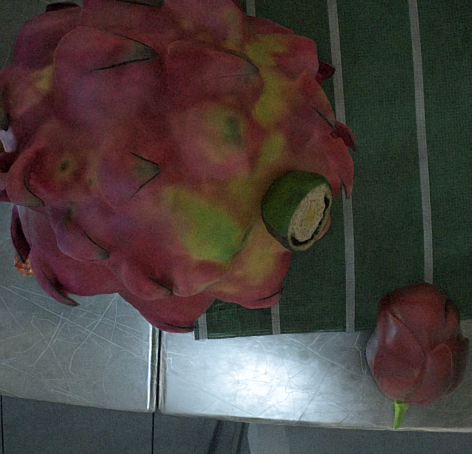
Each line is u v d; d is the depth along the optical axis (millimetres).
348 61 268
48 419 1237
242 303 204
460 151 267
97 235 172
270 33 208
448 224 270
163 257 175
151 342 284
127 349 285
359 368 278
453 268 270
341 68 269
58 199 171
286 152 180
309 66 188
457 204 269
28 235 217
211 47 166
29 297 287
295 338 279
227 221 168
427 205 270
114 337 285
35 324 288
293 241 169
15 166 164
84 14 185
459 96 266
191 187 167
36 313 287
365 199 272
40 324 287
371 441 937
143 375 285
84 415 1230
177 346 283
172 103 166
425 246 271
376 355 249
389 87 268
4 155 177
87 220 172
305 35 269
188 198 166
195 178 167
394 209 271
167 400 285
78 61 166
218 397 283
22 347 289
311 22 269
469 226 269
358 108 269
